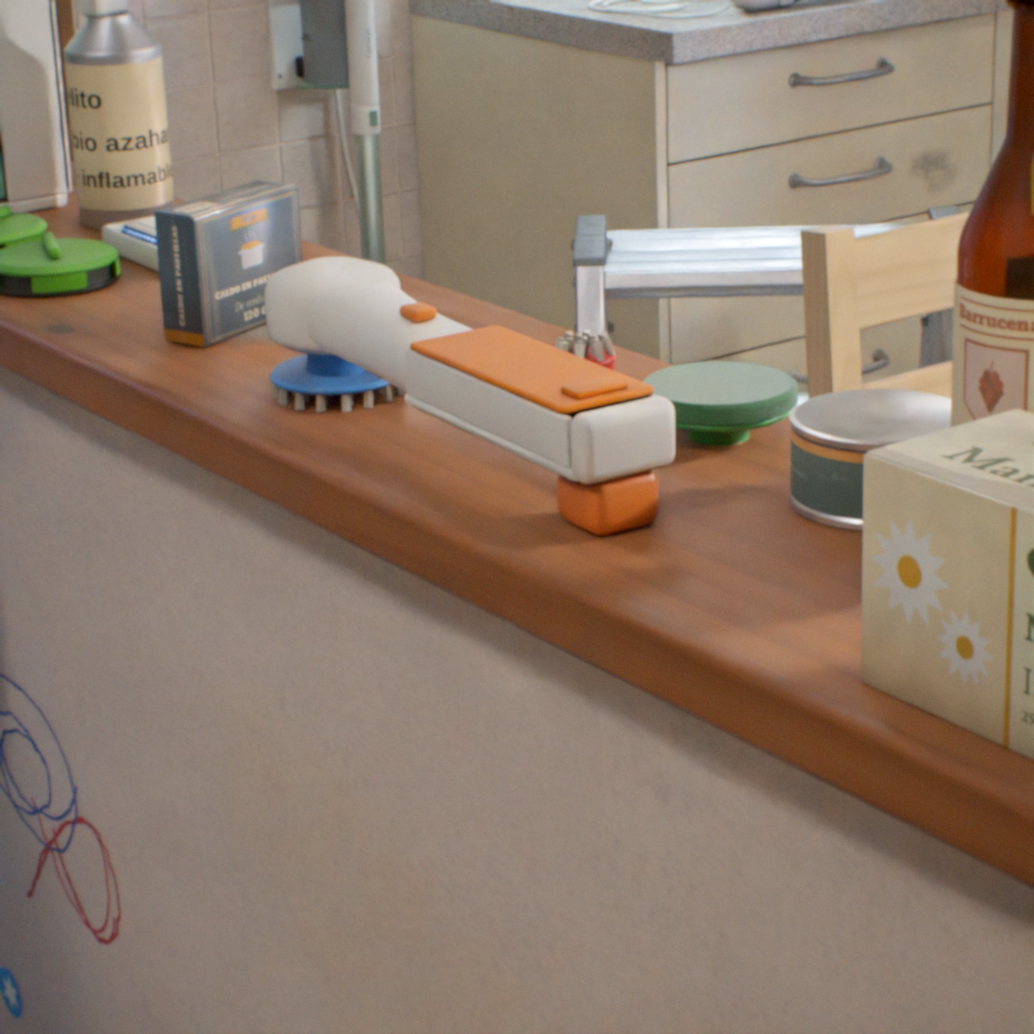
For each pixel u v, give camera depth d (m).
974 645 0.735
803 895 0.864
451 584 0.932
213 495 1.170
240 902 1.248
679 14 3.341
